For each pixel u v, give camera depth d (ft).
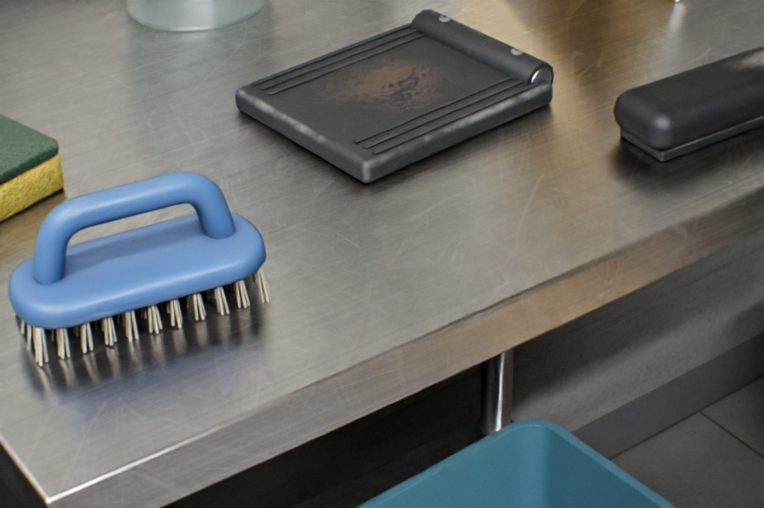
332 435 5.658
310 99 3.250
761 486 6.617
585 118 3.270
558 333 6.176
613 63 3.487
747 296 6.883
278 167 3.119
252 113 3.275
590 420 6.581
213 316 2.693
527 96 3.259
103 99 3.386
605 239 2.876
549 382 6.287
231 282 2.650
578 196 3.006
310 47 3.580
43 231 2.541
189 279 2.611
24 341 2.639
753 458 6.775
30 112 3.345
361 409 2.619
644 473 6.717
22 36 3.677
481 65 3.369
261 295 2.718
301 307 2.712
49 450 2.396
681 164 3.103
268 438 2.518
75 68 3.520
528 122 3.259
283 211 2.979
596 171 3.085
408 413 5.854
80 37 3.660
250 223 2.738
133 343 2.631
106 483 2.352
